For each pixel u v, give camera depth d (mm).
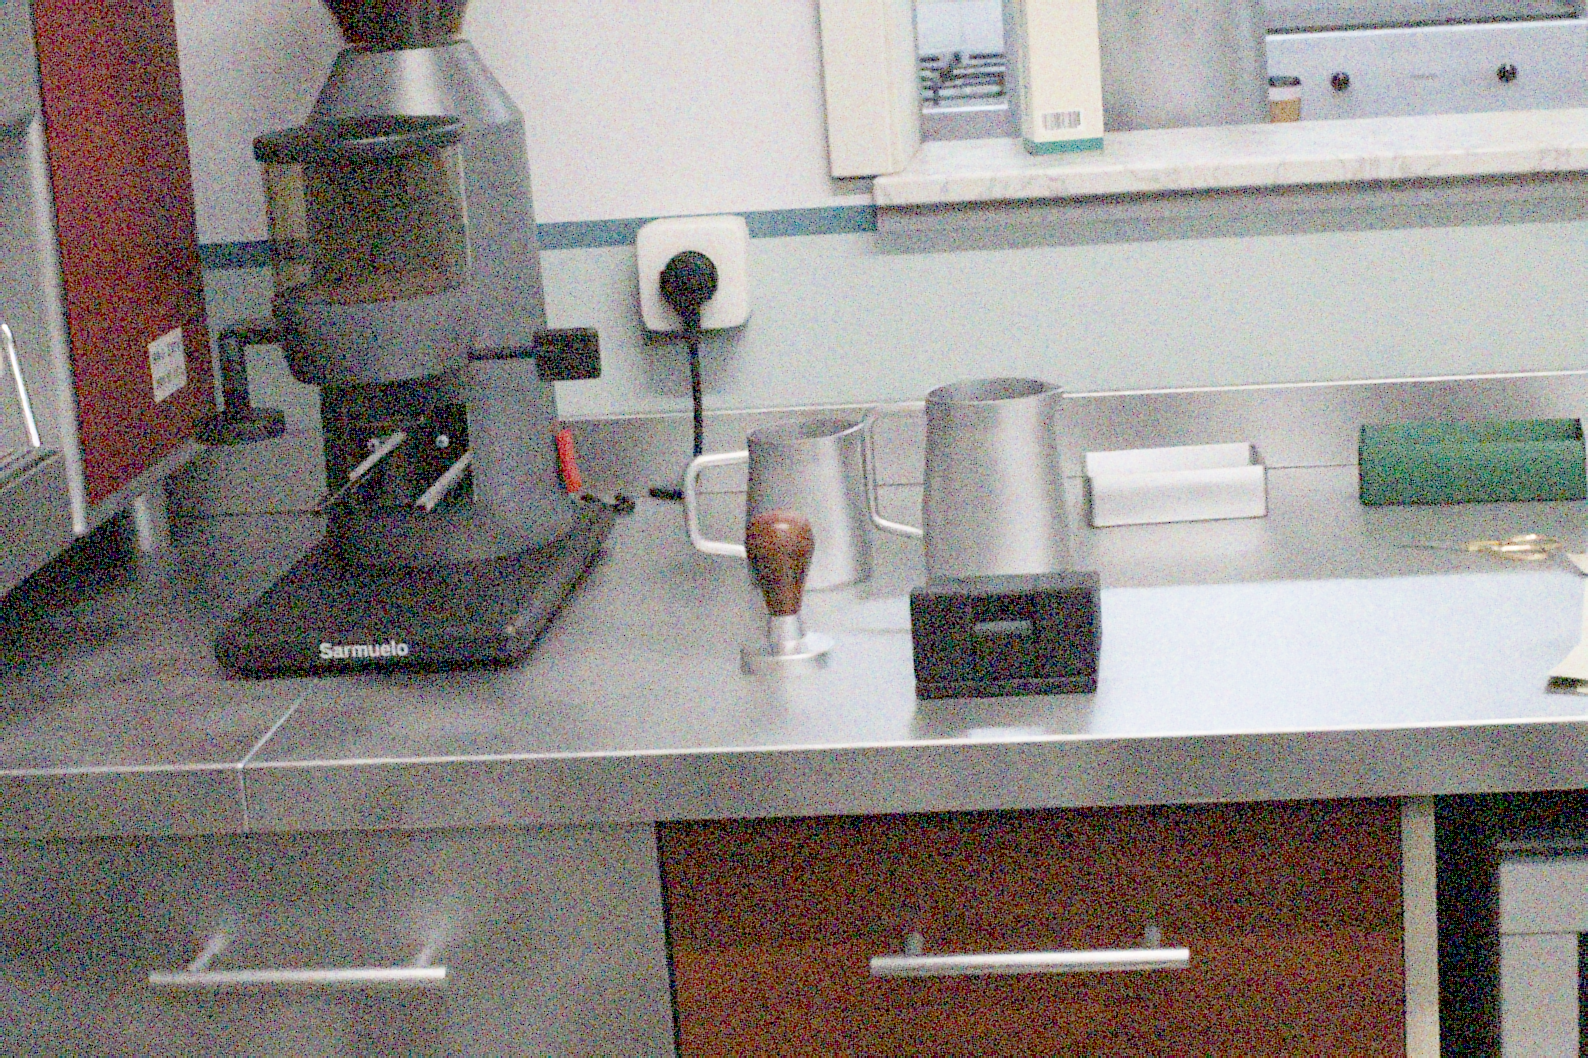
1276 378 2244
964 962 1687
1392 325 2225
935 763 1677
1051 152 2276
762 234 2262
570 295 2288
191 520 2333
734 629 1923
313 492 2328
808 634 1839
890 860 1724
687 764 1693
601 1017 1765
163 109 2180
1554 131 2221
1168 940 1717
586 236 2277
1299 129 2330
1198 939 1714
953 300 2257
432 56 1985
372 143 1845
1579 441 2077
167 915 1781
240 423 1869
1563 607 1836
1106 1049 1735
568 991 1763
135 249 2112
